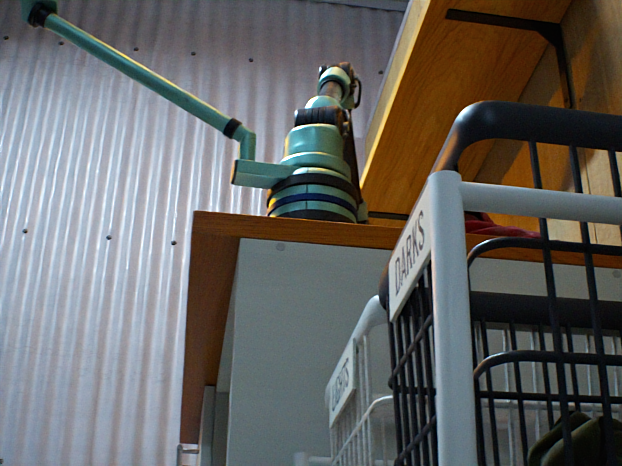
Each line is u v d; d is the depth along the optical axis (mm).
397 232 1193
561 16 1611
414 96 1834
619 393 801
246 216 1173
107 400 3074
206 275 1258
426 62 1739
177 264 3342
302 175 1390
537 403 787
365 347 827
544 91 1693
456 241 487
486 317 796
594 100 1459
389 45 3954
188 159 3551
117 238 3361
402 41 3056
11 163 3436
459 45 1692
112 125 3577
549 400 764
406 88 1812
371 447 788
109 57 1453
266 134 3638
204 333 1440
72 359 3115
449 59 1729
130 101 3624
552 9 1596
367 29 3973
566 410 486
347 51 3892
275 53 3842
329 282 1150
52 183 3412
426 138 1961
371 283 1157
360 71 3849
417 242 639
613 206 514
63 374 3095
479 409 516
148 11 3855
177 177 3498
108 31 3783
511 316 799
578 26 1545
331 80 1707
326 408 1075
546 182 1650
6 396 3035
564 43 1606
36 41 3715
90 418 3032
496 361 502
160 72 3724
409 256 660
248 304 1121
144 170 3499
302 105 3730
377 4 4026
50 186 3408
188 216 3444
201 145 3577
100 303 3221
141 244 3367
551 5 1587
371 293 1151
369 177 2103
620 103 1360
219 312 1367
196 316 1382
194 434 1935
